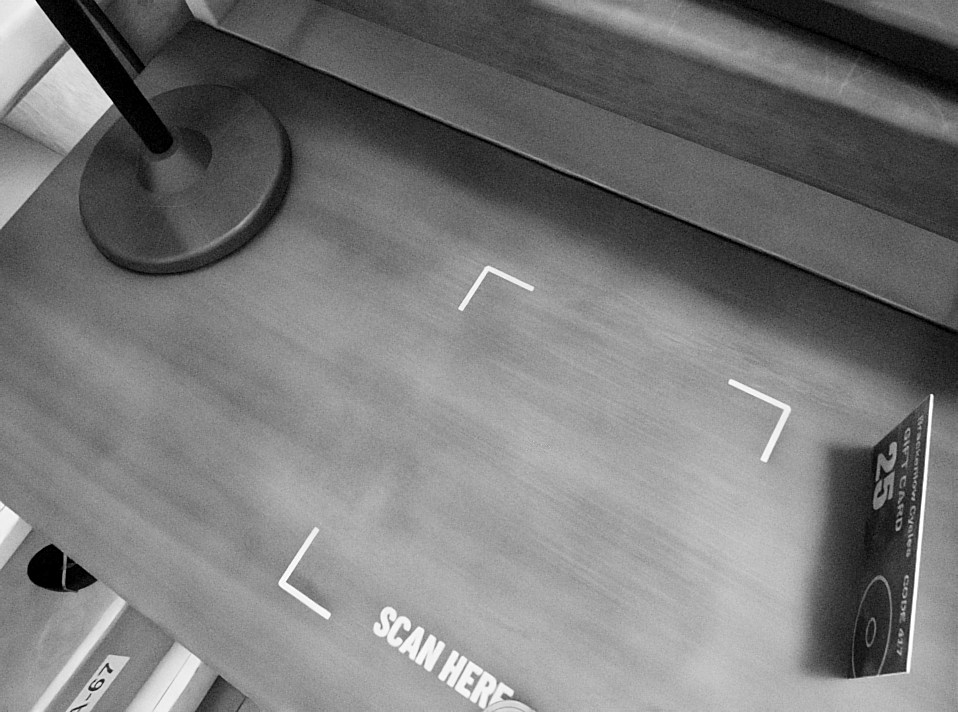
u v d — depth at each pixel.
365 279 0.357
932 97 0.215
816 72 0.224
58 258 0.386
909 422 0.261
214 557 0.311
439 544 0.301
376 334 0.344
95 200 0.380
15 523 0.577
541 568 0.293
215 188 0.371
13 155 0.734
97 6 0.410
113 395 0.349
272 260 0.368
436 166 0.378
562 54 0.268
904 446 0.260
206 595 0.305
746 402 0.309
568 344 0.329
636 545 0.292
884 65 0.221
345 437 0.325
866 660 0.249
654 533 0.293
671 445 0.306
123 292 0.372
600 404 0.316
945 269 0.321
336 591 0.299
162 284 0.371
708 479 0.298
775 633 0.273
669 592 0.283
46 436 0.345
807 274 0.329
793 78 0.226
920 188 0.231
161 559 0.314
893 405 0.301
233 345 0.351
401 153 0.385
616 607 0.284
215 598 0.305
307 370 0.341
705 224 0.345
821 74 0.223
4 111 0.414
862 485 0.290
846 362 0.310
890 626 0.235
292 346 0.347
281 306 0.357
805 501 0.290
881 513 0.268
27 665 0.963
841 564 0.280
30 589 1.004
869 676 0.244
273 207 0.374
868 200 0.246
